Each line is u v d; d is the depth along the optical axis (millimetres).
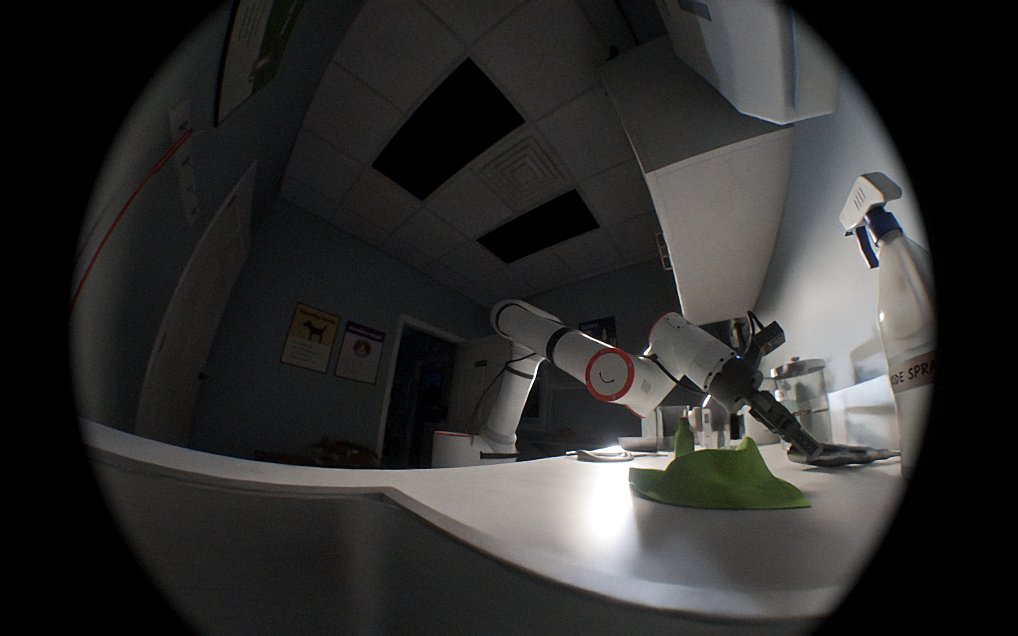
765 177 333
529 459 2857
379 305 2715
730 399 280
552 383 2975
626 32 806
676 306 2312
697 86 365
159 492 64
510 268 3058
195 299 906
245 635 62
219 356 1453
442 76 1135
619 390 331
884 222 84
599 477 310
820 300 316
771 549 68
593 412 2562
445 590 106
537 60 1034
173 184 399
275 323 1859
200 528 75
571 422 2684
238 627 62
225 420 1405
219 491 92
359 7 696
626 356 337
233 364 1535
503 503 192
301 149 1508
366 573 134
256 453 1446
